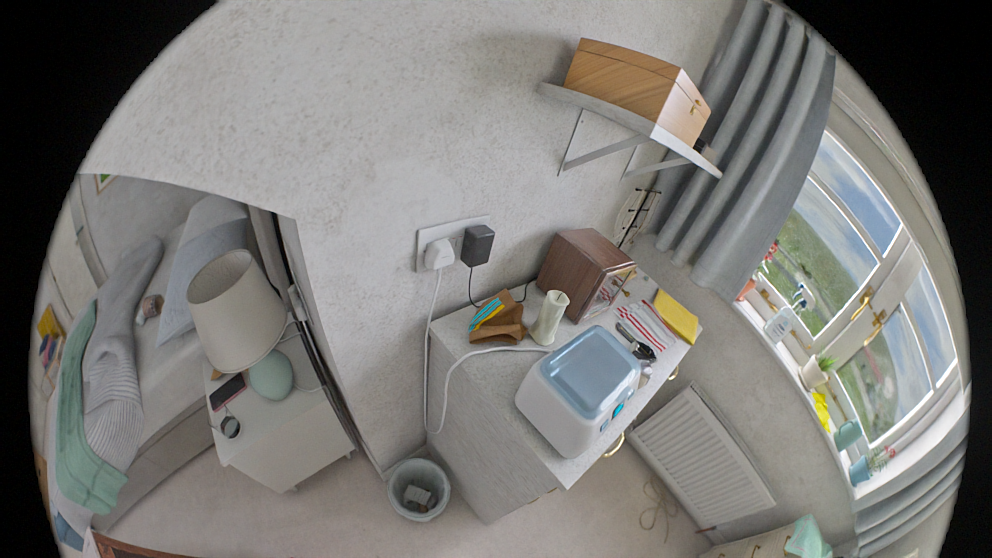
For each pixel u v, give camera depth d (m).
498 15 0.157
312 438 0.835
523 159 0.415
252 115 0.124
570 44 0.231
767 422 0.880
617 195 0.689
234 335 0.420
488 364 0.567
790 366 0.730
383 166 0.287
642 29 0.211
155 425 0.609
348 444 1.035
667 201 0.758
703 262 0.708
